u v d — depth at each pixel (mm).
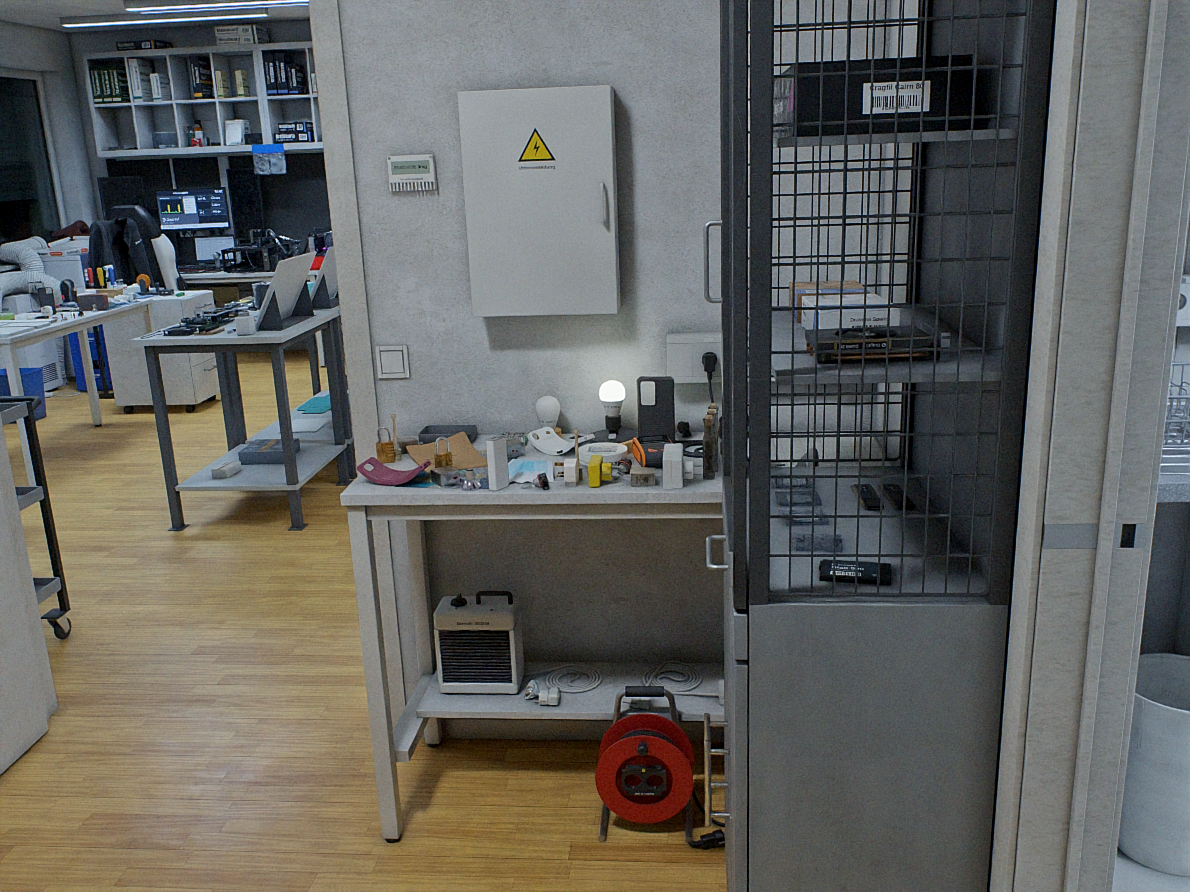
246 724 3025
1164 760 2202
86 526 4763
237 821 2580
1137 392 1264
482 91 2339
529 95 2332
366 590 2298
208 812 2620
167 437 4564
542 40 2396
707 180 2448
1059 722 1391
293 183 8638
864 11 2319
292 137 8268
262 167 8625
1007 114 1276
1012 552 1459
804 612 1468
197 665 3394
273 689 3220
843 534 1721
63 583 3572
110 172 8749
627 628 2779
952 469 1398
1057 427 1284
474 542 2751
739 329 1370
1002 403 1368
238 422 5313
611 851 2415
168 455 4582
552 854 2413
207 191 8580
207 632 3632
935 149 1810
